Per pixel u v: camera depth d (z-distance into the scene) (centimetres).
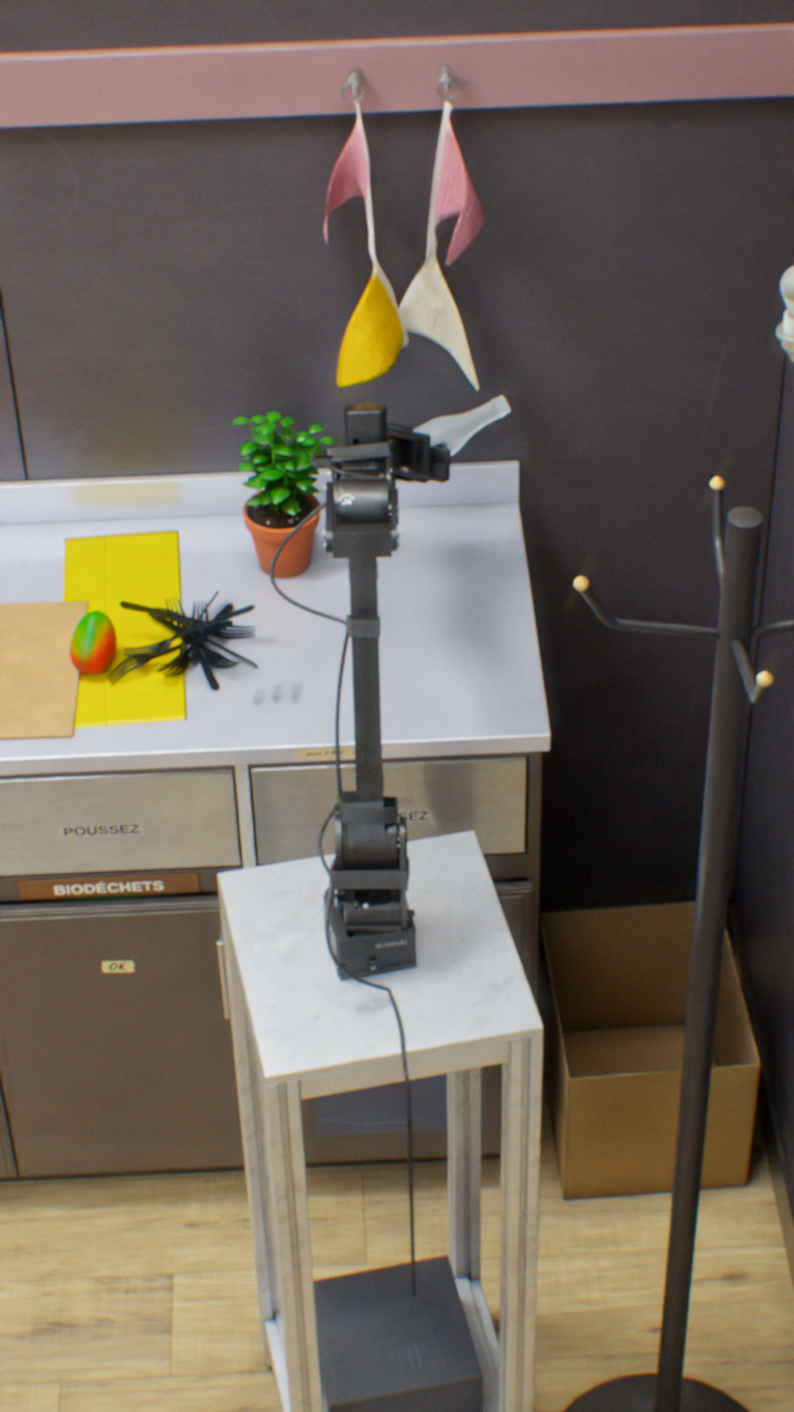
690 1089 300.0
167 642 348.8
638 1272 387.4
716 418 368.3
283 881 308.9
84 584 361.8
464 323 355.7
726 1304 382.5
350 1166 404.6
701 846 274.9
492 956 298.3
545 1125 410.3
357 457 328.3
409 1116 288.2
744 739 410.7
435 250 343.3
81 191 339.3
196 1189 401.7
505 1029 289.3
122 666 344.6
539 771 342.6
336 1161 403.9
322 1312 353.2
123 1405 371.0
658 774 415.0
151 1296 385.9
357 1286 356.5
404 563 364.1
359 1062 286.5
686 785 416.9
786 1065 388.3
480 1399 348.3
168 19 323.4
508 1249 316.1
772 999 398.9
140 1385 373.6
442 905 305.1
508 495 374.0
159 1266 390.2
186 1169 403.6
